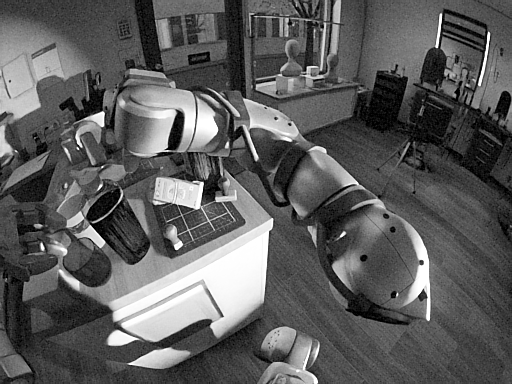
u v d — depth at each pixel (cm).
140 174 59.5
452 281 100.5
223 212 46.8
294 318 102.8
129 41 134.0
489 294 80.5
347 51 278.5
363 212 15.1
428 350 71.9
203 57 178.9
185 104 16.2
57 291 24.3
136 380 73.2
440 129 156.1
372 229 13.8
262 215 46.2
